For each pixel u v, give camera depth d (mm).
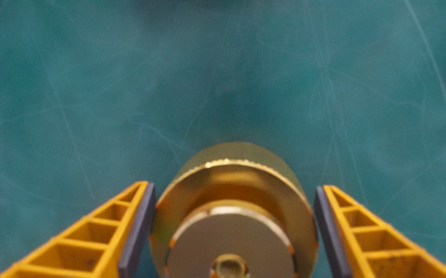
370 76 120
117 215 101
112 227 90
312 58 120
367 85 120
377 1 116
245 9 120
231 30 121
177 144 128
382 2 116
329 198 101
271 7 119
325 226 96
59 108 129
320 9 118
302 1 118
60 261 85
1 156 134
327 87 121
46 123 130
